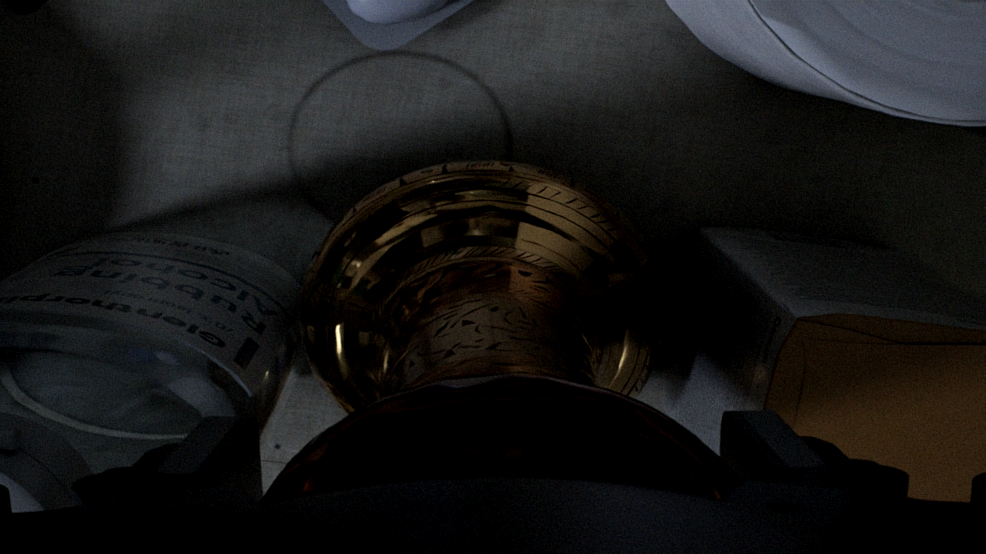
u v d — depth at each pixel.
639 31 0.349
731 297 0.300
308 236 0.361
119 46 0.347
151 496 0.128
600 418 0.161
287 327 0.319
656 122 0.355
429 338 0.245
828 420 0.260
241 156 0.355
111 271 0.300
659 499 0.064
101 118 0.352
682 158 0.358
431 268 0.293
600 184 0.359
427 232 0.302
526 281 0.280
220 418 0.188
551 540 0.056
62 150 0.354
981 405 0.260
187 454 0.167
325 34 0.347
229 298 0.304
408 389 0.168
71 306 0.263
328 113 0.353
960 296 0.292
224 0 0.344
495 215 0.304
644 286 0.314
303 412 0.374
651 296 0.316
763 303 0.273
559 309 0.272
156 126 0.353
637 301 0.312
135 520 0.120
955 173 0.360
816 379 0.257
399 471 0.243
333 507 0.063
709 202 0.361
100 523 0.135
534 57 0.350
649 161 0.358
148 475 0.153
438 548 0.055
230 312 0.294
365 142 0.355
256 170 0.356
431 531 0.057
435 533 0.057
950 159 0.359
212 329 0.276
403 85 0.351
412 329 0.260
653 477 0.183
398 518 0.059
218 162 0.355
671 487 0.180
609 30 0.348
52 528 0.146
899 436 0.261
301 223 0.360
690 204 0.361
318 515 0.062
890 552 0.144
